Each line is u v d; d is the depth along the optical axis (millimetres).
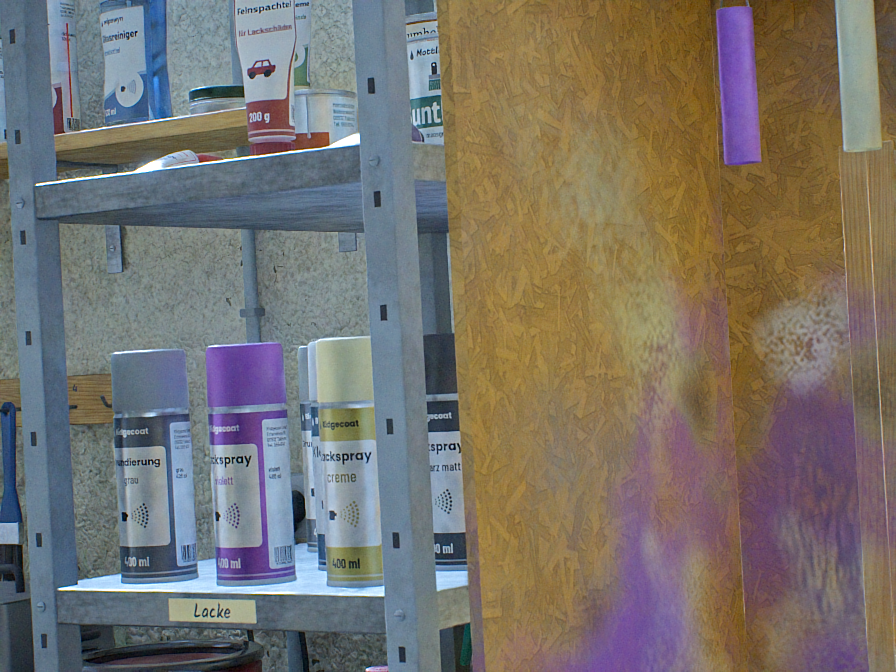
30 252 1808
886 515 1847
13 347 2698
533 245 1695
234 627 1694
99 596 1774
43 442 1804
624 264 1813
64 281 2643
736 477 1964
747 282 1953
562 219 1733
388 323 1601
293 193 1682
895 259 1837
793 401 1930
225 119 2269
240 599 1690
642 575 1811
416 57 1876
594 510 1751
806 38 1916
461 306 1612
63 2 2507
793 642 1935
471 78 1633
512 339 1662
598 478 1759
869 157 1848
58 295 1822
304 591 1667
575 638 1716
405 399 1596
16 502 2621
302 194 1697
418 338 1613
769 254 1940
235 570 1732
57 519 1807
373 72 1604
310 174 1642
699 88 1944
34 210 1806
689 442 1892
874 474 1852
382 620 1612
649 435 1833
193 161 1855
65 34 2507
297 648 2428
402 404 1595
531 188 1697
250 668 2135
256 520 1730
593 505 1750
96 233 2610
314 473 1832
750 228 1951
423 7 2299
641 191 1845
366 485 1673
